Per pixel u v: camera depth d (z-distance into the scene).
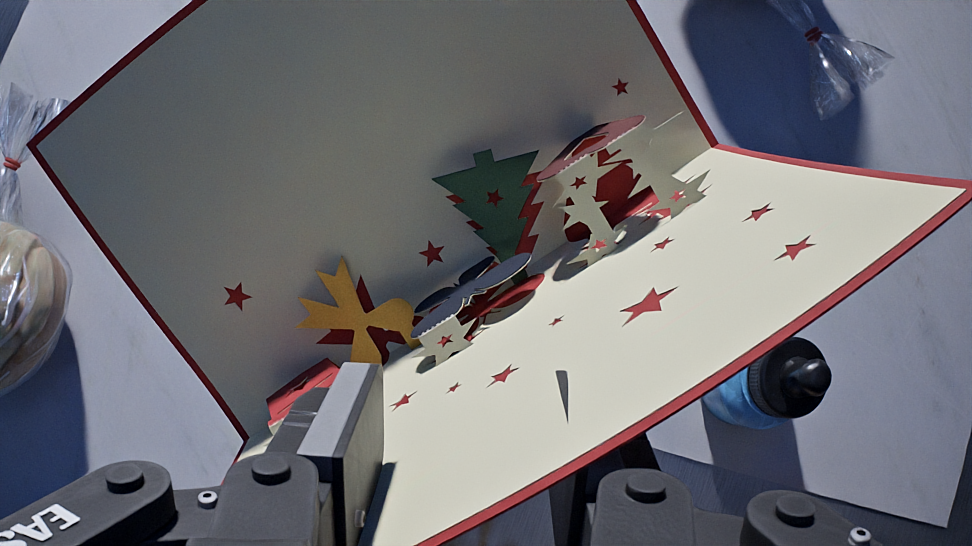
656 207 0.158
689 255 0.132
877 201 0.095
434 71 0.187
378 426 0.126
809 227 0.106
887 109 0.351
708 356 0.092
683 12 0.373
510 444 0.108
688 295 0.116
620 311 0.131
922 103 0.348
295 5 0.182
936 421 0.323
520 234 0.188
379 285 0.205
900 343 0.333
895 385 0.330
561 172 0.164
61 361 0.383
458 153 0.193
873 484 0.324
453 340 0.171
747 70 0.364
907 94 0.350
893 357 0.332
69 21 0.415
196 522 0.085
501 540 0.347
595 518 0.077
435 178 0.187
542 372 0.128
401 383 0.177
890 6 0.358
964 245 0.334
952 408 0.323
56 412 0.379
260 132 0.193
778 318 0.087
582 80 0.186
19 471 0.377
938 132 0.345
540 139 0.191
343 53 0.186
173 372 0.374
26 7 0.421
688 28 0.371
